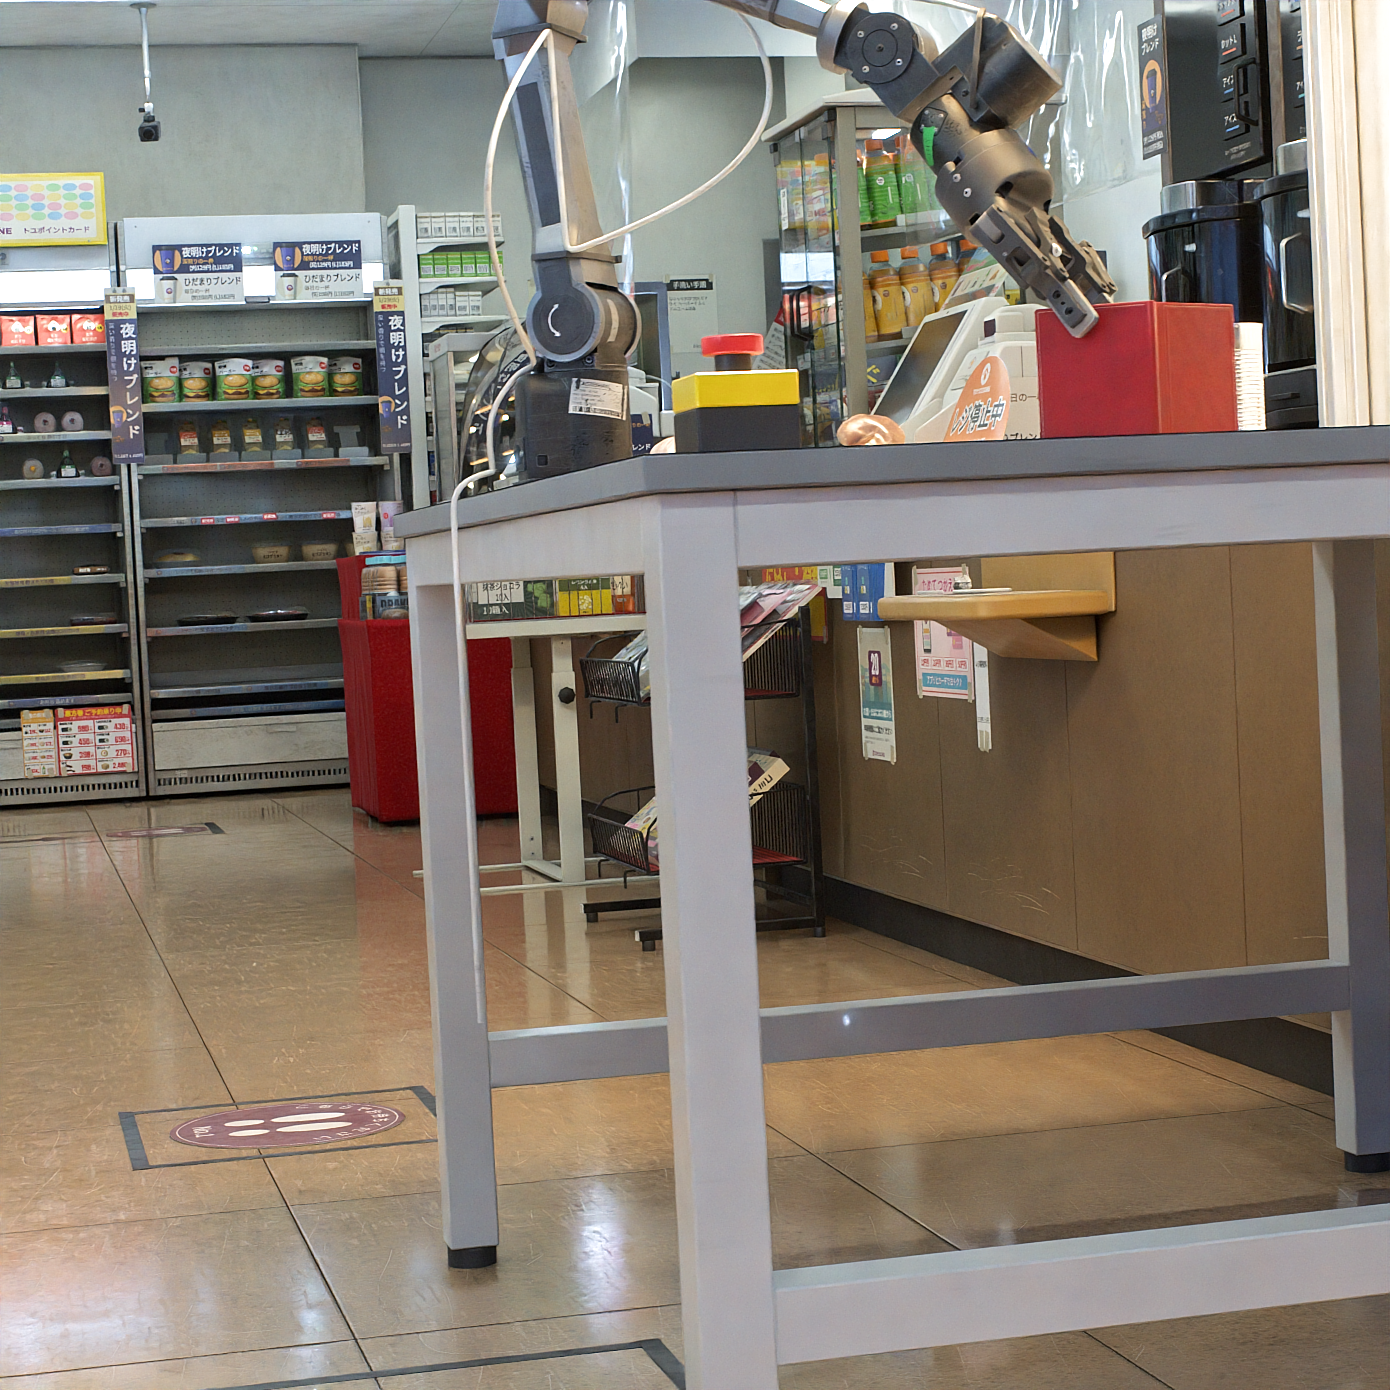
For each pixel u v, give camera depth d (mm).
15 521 10100
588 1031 2861
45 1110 3852
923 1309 1813
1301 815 3454
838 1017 2919
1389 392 3012
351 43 10590
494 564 2347
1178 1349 2422
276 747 9848
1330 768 3064
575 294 2184
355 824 8359
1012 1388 2333
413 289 9896
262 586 10311
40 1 9571
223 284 9735
